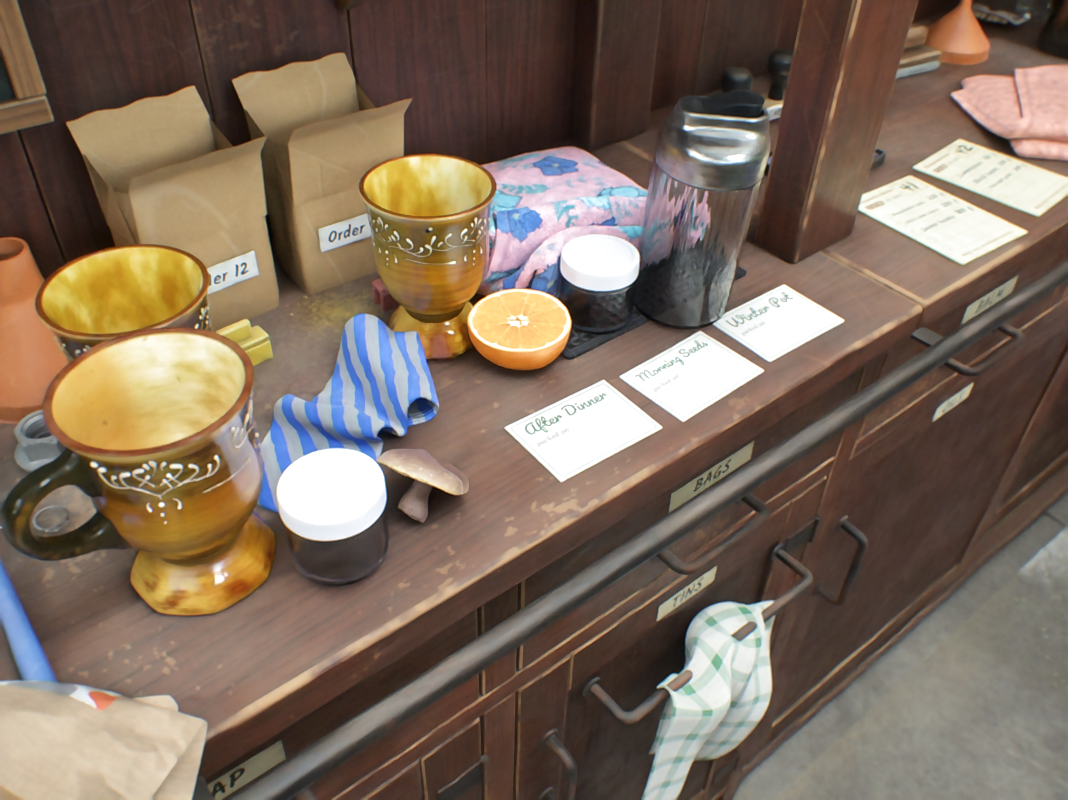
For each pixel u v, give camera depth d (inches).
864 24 25.60
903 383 26.62
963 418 42.82
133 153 24.96
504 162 33.84
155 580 19.30
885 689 58.96
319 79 27.56
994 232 32.09
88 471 16.53
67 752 15.60
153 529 17.38
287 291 28.42
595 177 31.50
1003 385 44.16
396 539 21.13
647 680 33.96
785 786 53.95
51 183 25.08
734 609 32.65
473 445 23.53
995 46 46.00
